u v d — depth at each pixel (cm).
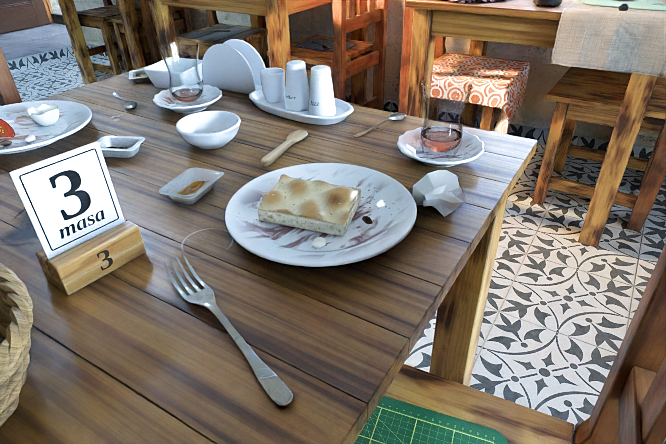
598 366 129.6
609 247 172.9
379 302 41.8
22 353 30.5
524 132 246.0
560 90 177.8
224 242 49.6
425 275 44.7
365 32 259.5
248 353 36.5
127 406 33.6
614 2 149.6
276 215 49.4
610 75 191.0
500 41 158.1
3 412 31.0
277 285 43.9
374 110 79.9
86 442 31.5
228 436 31.6
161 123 76.8
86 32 395.1
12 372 29.3
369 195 55.0
